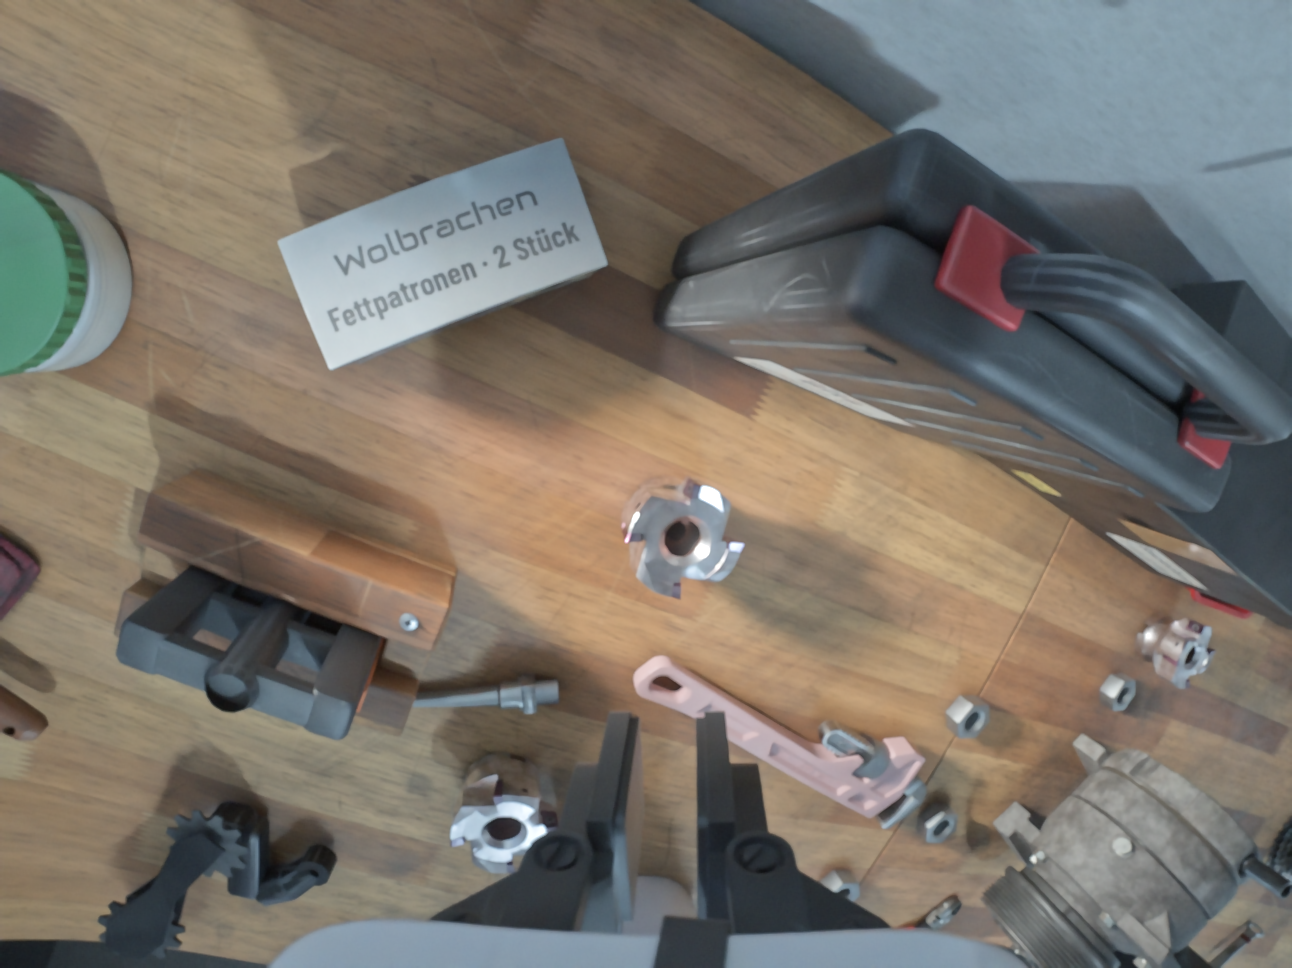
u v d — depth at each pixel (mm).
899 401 247
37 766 301
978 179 141
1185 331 122
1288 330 349
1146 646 491
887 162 144
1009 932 410
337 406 310
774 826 436
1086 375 162
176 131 262
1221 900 377
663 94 317
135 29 248
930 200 140
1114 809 422
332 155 284
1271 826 673
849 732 409
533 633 360
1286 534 304
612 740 132
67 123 249
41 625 289
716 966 63
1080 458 194
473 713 361
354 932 68
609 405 344
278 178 280
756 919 86
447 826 372
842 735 406
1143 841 395
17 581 273
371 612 280
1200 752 584
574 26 298
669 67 314
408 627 284
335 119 281
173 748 320
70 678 298
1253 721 604
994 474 418
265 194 280
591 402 341
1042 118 300
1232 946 699
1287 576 313
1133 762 443
